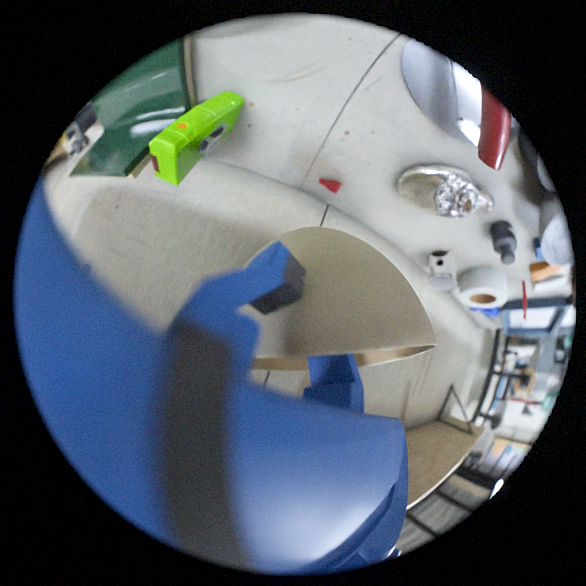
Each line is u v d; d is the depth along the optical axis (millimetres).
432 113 55
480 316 382
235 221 237
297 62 50
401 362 305
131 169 88
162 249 203
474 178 89
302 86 82
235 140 177
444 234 208
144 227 194
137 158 86
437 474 99
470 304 277
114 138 67
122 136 72
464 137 54
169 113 88
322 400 52
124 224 181
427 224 213
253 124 146
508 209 75
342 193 239
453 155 85
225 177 236
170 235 208
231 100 93
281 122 139
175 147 82
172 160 93
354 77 57
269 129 152
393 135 109
